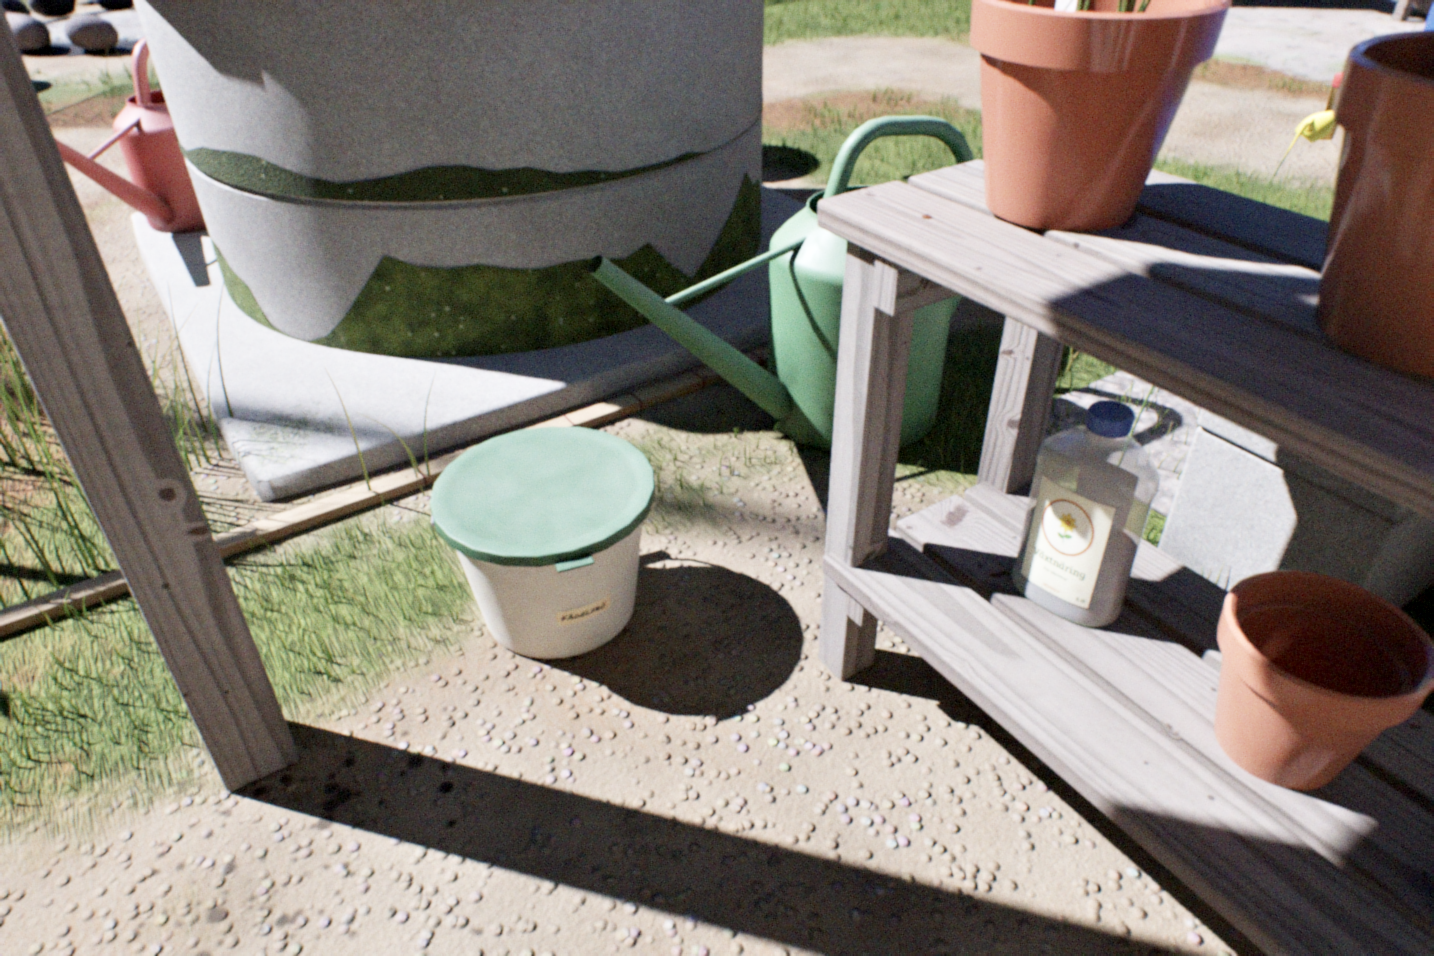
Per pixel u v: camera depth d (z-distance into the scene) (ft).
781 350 3.868
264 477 3.712
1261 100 8.252
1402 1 10.763
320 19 3.641
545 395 4.201
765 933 2.296
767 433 4.086
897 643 3.069
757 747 2.744
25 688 2.849
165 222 5.697
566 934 2.302
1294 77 8.879
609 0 3.818
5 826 2.569
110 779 2.688
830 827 2.528
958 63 9.532
